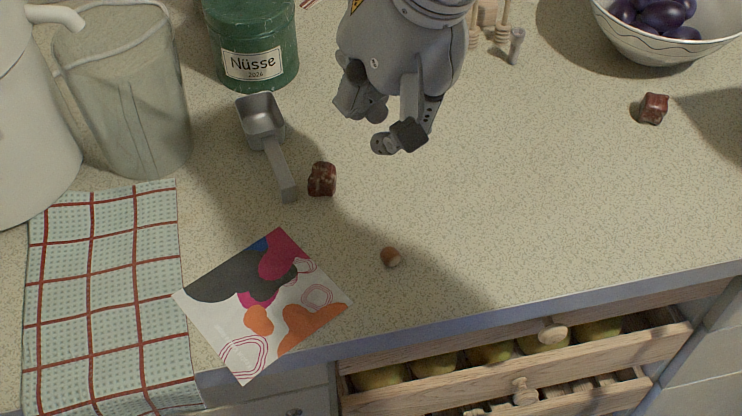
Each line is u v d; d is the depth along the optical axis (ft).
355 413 3.081
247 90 2.755
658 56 2.664
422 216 2.415
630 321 3.520
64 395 2.010
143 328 2.150
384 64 1.673
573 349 3.166
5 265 2.295
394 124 1.630
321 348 2.130
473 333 2.738
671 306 3.335
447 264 2.299
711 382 3.784
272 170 2.538
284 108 2.725
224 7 2.563
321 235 2.367
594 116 2.700
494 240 2.355
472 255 2.320
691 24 2.938
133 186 2.475
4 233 2.372
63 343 2.119
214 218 2.409
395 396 3.039
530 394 3.125
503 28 2.880
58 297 2.213
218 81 2.816
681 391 3.786
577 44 2.951
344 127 2.665
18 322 2.171
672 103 2.743
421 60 1.630
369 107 2.000
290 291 2.235
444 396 3.162
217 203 2.448
